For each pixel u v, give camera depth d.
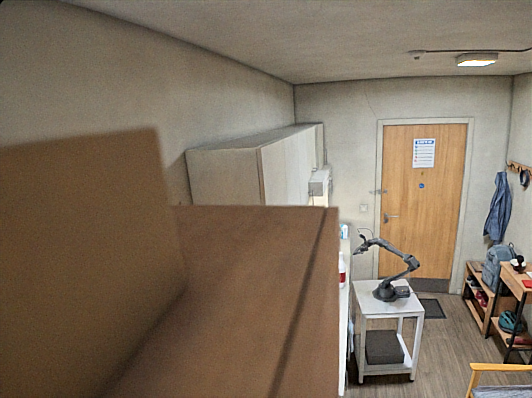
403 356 2.443
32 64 0.553
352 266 3.763
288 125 3.020
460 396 2.238
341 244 3.033
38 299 0.117
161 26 0.918
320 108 3.244
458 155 3.092
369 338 2.654
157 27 0.923
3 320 0.100
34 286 0.115
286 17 0.951
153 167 0.210
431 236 3.430
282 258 0.299
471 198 3.198
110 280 0.164
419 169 3.226
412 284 3.668
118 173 0.173
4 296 0.101
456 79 2.864
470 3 0.816
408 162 3.228
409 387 2.391
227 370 0.168
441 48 1.526
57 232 0.129
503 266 2.502
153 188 0.210
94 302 0.150
